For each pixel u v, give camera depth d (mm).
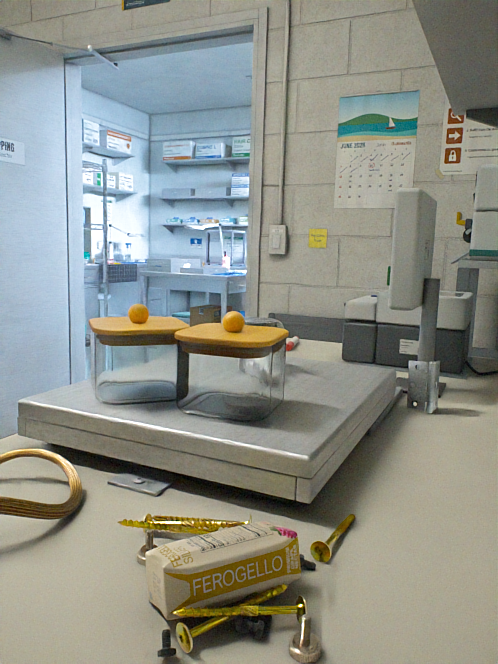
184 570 345
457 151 1953
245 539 375
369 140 2077
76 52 2595
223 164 7375
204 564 352
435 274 2038
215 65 5583
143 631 347
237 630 346
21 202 2472
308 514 507
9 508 435
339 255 2187
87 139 6274
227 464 518
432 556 443
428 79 1965
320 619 363
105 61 2631
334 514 508
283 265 2290
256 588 367
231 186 7039
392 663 326
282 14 2161
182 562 349
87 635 342
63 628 347
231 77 5961
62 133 2657
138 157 7627
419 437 728
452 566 430
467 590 400
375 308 1153
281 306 2317
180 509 508
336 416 603
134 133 7437
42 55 2504
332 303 2220
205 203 7564
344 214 2155
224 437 525
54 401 626
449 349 1097
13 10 2733
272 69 2206
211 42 2413
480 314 1989
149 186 7917
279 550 378
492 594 396
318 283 2235
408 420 800
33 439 676
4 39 2314
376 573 417
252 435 533
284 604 377
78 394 658
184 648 328
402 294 878
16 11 2726
